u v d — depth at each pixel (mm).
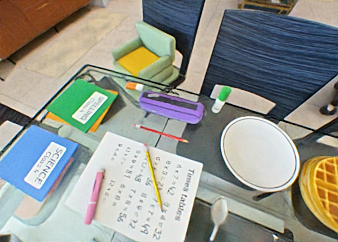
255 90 604
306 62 435
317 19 2073
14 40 1631
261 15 404
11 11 1512
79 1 2193
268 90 572
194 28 608
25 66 1734
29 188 300
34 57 1825
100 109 397
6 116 595
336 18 2084
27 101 1420
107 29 2083
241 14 414
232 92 1364
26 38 1736
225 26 448
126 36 1959
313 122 1167
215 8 2323
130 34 1981
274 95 570
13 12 1531
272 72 516
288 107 559
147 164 324
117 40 1917
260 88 585
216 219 263
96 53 1784
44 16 1831
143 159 330
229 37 475
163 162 325
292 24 392
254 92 613
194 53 1693
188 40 679
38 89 1503
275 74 515
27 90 1505
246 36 461
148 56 782
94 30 2090
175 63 1610
